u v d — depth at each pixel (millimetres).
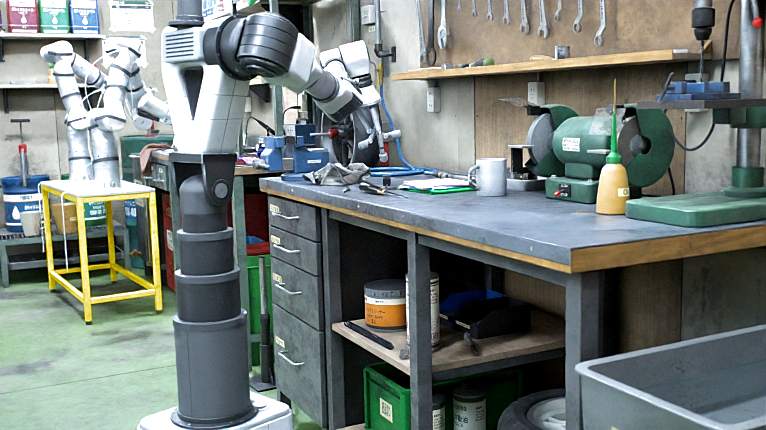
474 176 2436
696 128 1914
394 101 3252
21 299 4815
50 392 3217
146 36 5941
